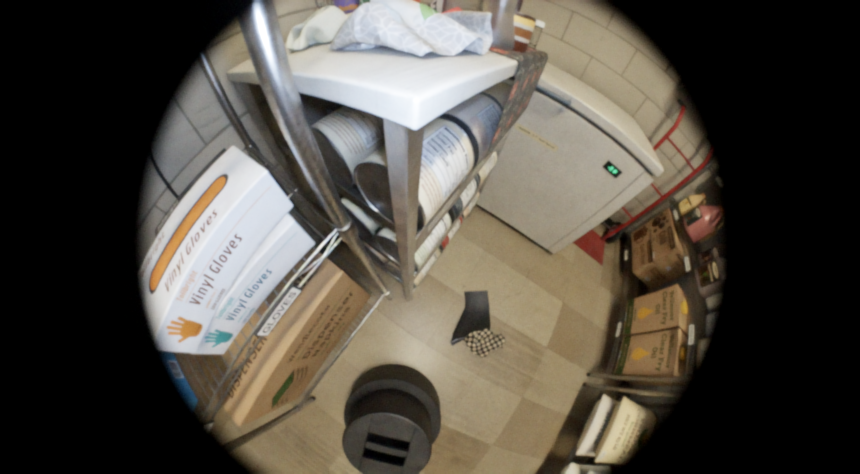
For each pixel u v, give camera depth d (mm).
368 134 322
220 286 135
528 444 621
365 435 364
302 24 148
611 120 427
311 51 161
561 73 633
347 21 110
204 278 113
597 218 729
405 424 395
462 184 424
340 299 500
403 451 353
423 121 112
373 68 115
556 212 871
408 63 125
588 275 1106
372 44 132
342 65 120
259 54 59
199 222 113
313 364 524
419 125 111
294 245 217
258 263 174
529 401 743
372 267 460
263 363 307
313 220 786
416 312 919
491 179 980
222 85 200
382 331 860
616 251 1235
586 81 716
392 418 400
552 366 833
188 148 203
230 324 160
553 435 636
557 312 976
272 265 197
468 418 699
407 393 584
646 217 994
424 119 111
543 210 917
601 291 1060
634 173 478
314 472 444
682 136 472
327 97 126
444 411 711
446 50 144
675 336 408
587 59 611
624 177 519
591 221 764
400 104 101
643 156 411
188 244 102
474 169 448
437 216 383
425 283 989
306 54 153
